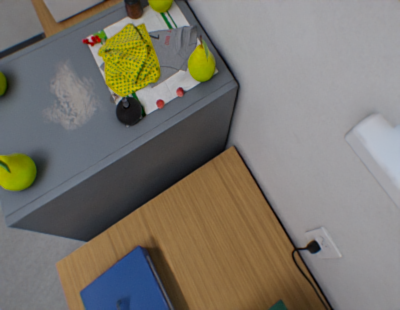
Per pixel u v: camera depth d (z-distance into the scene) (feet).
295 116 1.761
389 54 1.032
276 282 2.592
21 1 5.569
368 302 1.960
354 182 1.518
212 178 2.928
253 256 2.668
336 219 1.853
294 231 2.635
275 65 1.721
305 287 2.577
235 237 2.727
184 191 2.885
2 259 5.004
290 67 1.592
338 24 1.174
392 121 1.141
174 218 2.794
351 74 1.222
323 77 1.384
